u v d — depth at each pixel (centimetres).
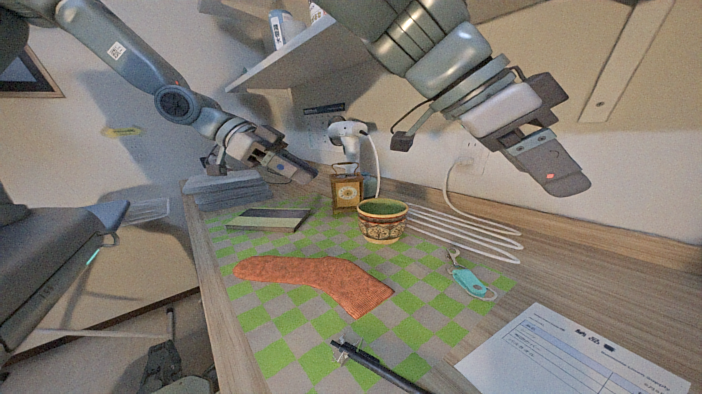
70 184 82.5
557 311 24.7
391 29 17.3
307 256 37.5
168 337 101.7
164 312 118.4
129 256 103.3
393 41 17.8
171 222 107.0
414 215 50.5
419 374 19.5
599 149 32.2
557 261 32.7
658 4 23.7
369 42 17.9
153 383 66.9
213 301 29.1
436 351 21.3
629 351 20.3
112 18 29.8
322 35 37.2
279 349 22.2
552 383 18.3
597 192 34.2
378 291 27.8
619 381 18.1
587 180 18.4
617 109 29.5
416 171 59.8
